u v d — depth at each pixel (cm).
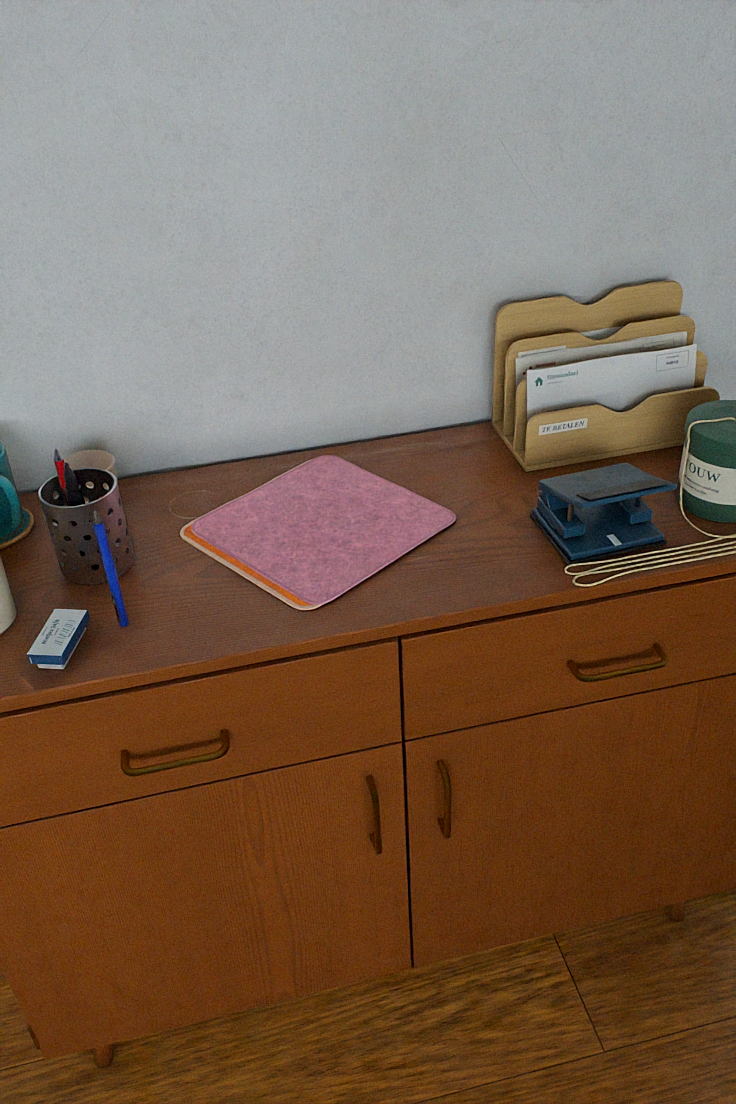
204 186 107.5
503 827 120.3
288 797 108.1
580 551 104.0
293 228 112.2
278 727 101.6
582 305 122.5
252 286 115.0
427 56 105.2
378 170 110.8
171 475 123.4
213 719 98.9
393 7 101.8
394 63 104.9
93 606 102.3
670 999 142.0
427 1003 143.2
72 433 120.3
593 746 115.3
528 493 116.0
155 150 104.3
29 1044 141.3
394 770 109.7
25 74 97.7
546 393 118.4
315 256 114.7
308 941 124.3
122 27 97.3
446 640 100.1
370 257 116.2
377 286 118.5
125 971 119.0
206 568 106.8
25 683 93.1
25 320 111.3
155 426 122.2
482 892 127.1
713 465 105.7
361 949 128.1
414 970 147.5
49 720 94.0
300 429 127.1
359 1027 140.9
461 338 125.0
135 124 102.5
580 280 124.3
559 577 102.5
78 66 98.3
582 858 127.9
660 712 114.6
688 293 129.0
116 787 101.1
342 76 104.4
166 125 103.2
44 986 117.1
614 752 116.9
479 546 107.7
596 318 124.0
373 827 114.5
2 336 111.7
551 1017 140.7
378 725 104.9
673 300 125.1
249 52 101.1
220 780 104.5
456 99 108.4
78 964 116.2
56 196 104.7
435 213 115.1
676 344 123.4
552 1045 137.5
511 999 143.1
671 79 112.6
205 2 97.7
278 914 119.7
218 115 103.8
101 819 103.3
